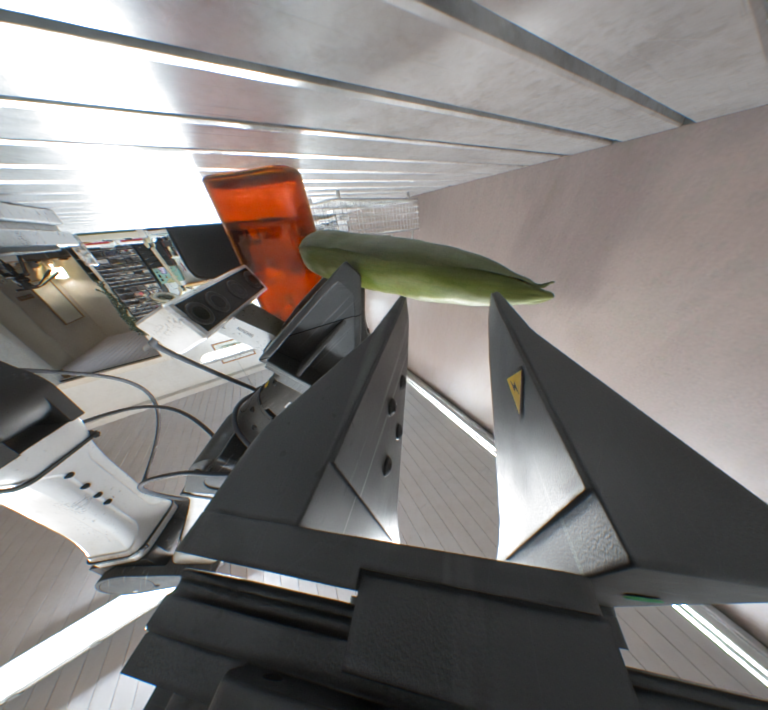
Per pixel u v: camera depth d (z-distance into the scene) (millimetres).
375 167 237
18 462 190
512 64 94
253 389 244
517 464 61
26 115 93
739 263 210
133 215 381
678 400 279
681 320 253
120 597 1224
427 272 112
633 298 279
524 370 54
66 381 2450
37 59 68
